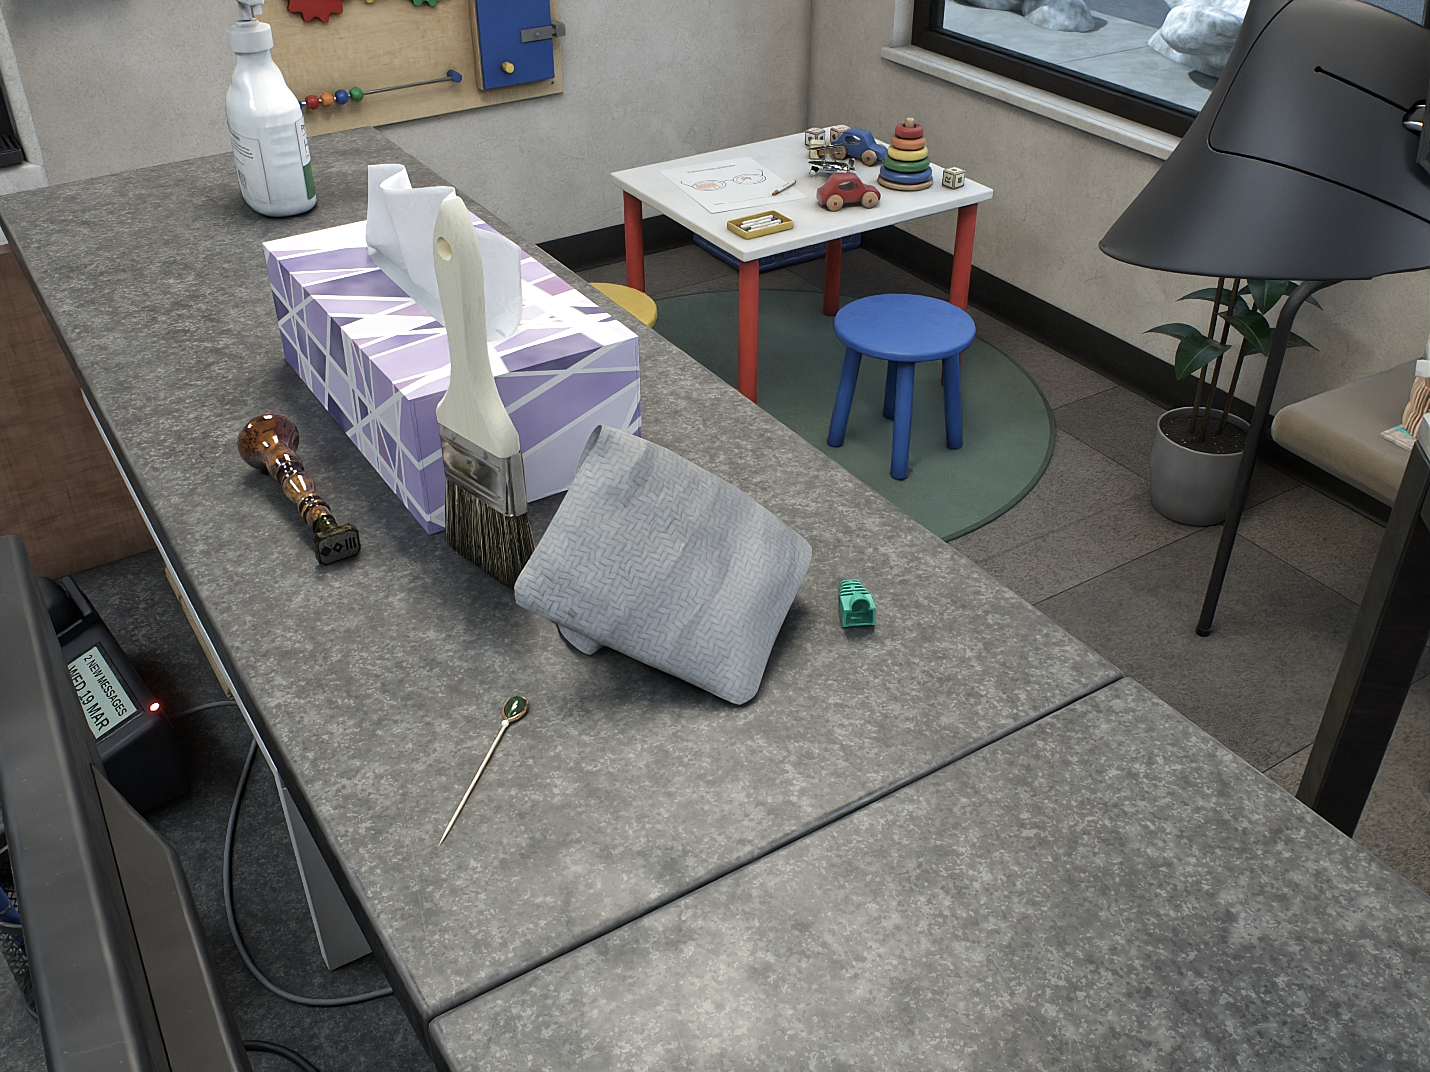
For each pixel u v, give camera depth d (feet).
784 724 1.785
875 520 2.186
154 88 9.217
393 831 1.629
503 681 1.859
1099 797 1.671
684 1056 1.371
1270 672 7.273
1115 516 8.545
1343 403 6.633
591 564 1.797
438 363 2.114
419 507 2.152
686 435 2.415
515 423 2.142
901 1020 1.405
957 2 20.129
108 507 3.884
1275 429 6.648
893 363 9.226
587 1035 1.392
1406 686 2.491
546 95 10.841
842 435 9.178
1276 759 6.716
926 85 10.839
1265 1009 1.411
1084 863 1.582
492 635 1.943
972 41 10.620
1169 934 1.495
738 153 9.716
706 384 2.575
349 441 2.403
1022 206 10.344
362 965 2.775
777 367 10.214
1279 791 1.676
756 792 1.682
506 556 2.000
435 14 9.967
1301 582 7.951
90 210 3.368
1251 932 1.496
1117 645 7.473
